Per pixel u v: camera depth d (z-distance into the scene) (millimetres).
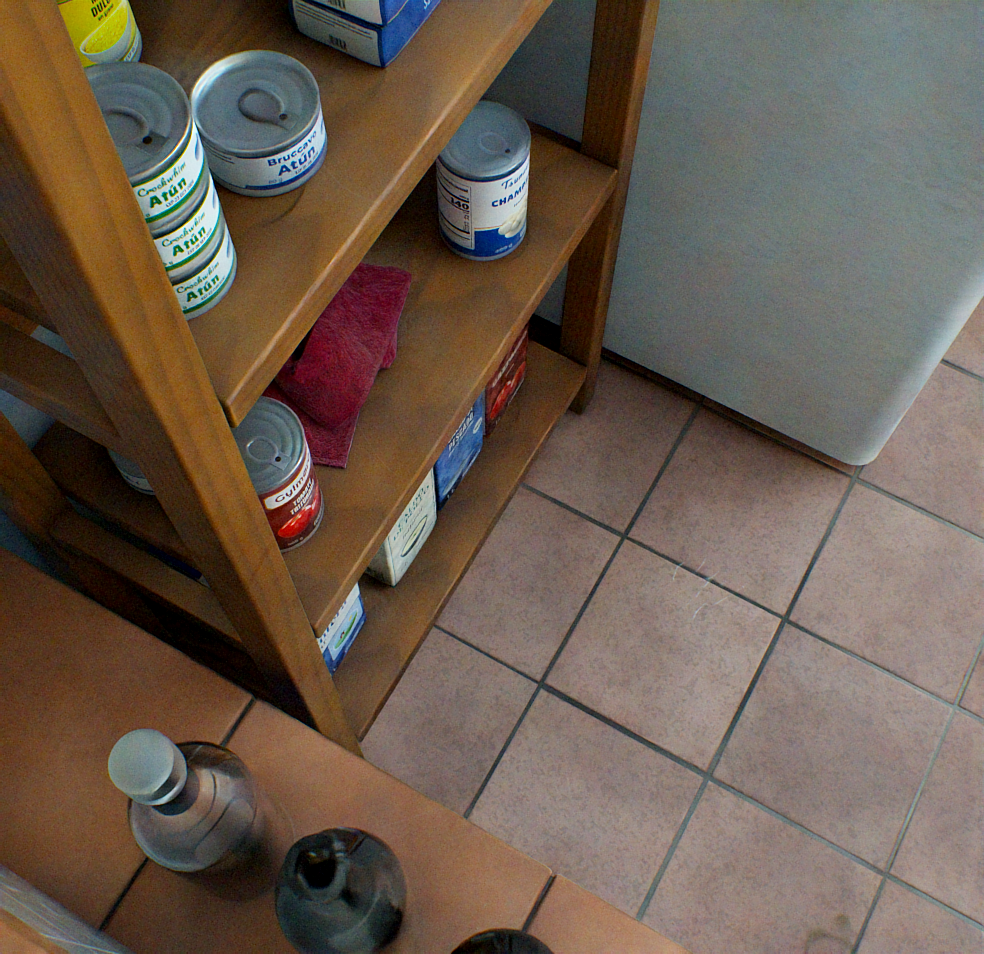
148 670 918
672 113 1086
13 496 887
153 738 607
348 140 647
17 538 1004
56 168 387
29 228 417
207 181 549
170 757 602
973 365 1513
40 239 421
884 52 916
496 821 1283
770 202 1114
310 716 999
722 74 1018
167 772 599
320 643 1127
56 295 460
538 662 1355
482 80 679
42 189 387
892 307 1145
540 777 1302
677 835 1278
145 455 586
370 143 647
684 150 1117
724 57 1001
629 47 942
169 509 653
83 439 955
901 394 1253
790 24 940
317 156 632
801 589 1392
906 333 1165
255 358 591
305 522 895
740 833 1277
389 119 653
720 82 1026
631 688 1342
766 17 946
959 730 1322
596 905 847
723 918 1242
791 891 1253
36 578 949
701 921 1241
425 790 1296
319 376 927
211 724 901
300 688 926
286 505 851
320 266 614
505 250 1021
